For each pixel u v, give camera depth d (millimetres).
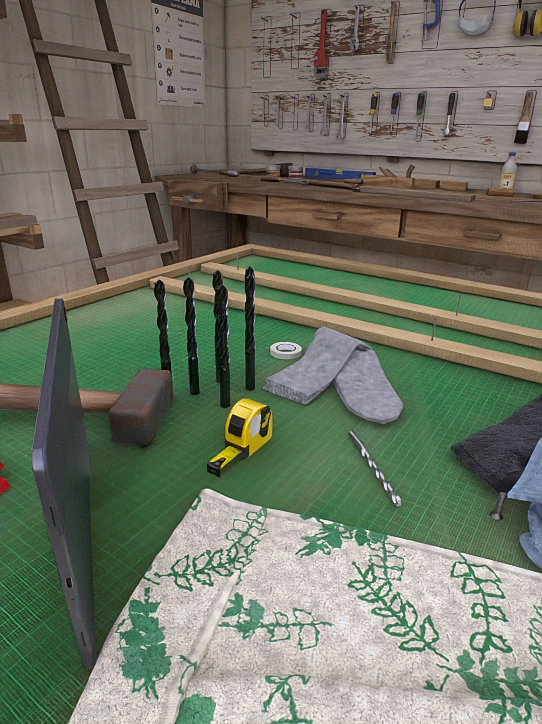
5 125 1746
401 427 553
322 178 2879
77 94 2336
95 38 2334
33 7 1866
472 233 1960
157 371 571
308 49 2731
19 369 667
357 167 2859
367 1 2471
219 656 300
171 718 253
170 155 2925
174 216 2919
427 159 2623
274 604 336
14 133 1732
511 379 669
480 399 616
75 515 302
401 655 303
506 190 2222
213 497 422
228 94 3173
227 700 260
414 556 377
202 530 391
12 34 2020
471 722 254
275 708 256
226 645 306
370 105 2649
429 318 852
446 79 2397
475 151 2438
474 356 689
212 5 2885
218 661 297
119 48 2455
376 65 2559
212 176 2858
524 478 433
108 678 268
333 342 664
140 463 481
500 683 287
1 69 2023
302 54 2761
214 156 3243
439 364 708
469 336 811
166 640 302
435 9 2315
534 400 563
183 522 393
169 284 981
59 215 2427
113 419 490
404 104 2549
